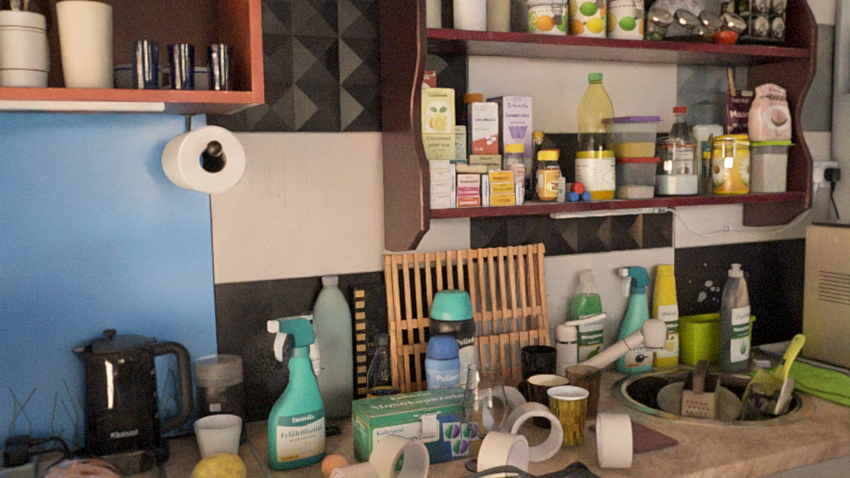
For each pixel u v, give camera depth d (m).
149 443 1.388
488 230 1.807
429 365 1.528
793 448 1.429
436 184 1.525
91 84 1.179
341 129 1.647
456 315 1.588
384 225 1.692
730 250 2.113
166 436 1.544
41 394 1.448
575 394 1.510
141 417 1.373
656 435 1.483
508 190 1.597
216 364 1.575
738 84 2.067
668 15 1.733
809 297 1.974
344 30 1.629
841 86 2.199
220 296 1.568
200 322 1.555
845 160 2.190
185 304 1.540
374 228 1.689
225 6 1.427
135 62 1.456
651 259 2.006
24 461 1.302
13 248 1.409
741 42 1.900
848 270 1.868
